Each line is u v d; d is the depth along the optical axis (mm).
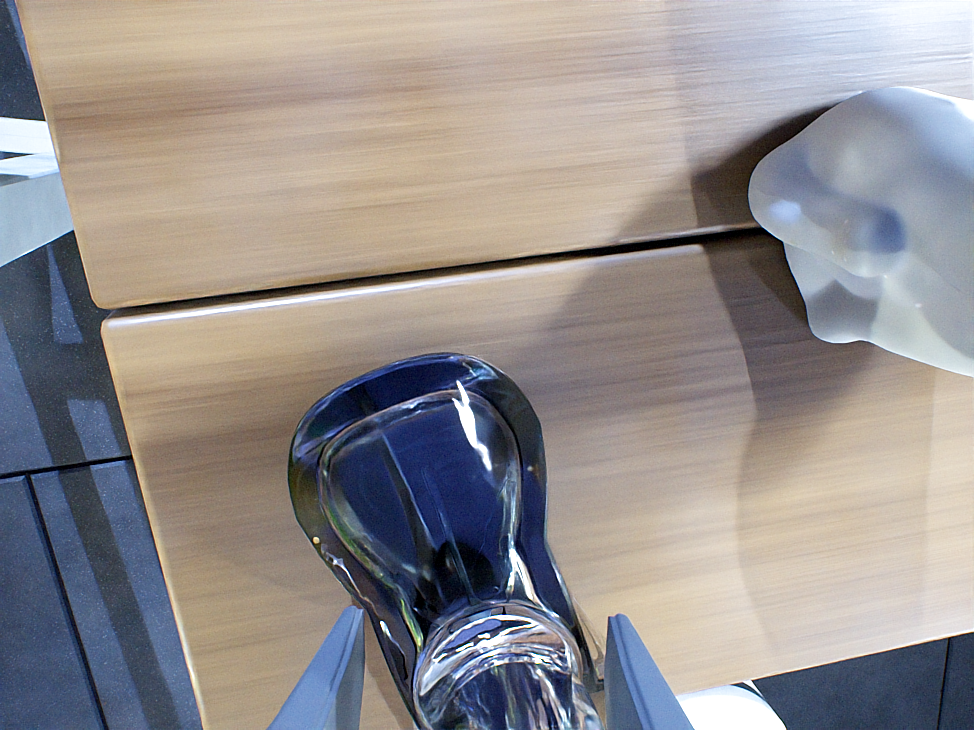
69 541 1139
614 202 152
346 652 114
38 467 1097
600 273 156
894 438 181
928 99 132
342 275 147
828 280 155
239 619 164
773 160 145
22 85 952
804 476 180
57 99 129
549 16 139
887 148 127
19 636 1170
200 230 139
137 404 147
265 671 169
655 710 103
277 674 170
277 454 155
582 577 177
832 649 198
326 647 114
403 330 152
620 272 156
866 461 182
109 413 1093
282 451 155
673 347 164
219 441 152
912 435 182
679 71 146
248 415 151
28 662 1185
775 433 175
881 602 196
